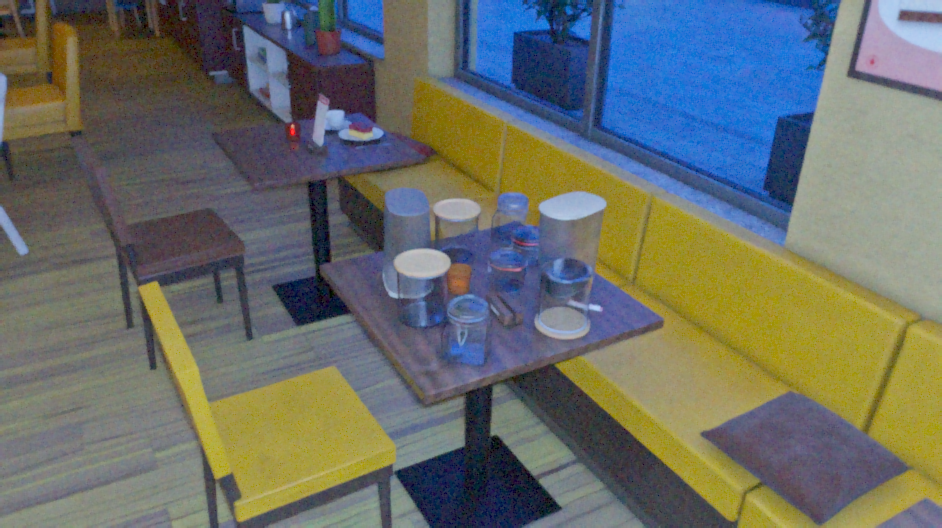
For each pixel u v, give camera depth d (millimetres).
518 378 2736
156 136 5577
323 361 3043
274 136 3248
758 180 5012
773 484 1760
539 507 2343
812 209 2134
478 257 2253
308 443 1923
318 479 1828
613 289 2094
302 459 1870
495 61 8075
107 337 3164
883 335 1913
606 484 2439
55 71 5034
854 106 1954
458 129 3701
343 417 2019
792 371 2174
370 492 2402
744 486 1818
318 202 3252
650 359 2291
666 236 2553
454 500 2363
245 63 6857
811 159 2102
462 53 4079
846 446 1810
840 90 1979
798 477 1734
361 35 5202
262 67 5890
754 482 1832
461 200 2226
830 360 2061
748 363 2282
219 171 4947
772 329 2215
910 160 1852
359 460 1875
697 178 2723
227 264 2971
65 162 5047
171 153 5246
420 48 4113
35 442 2573
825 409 1939
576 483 2457
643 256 2661
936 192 1812
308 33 5086
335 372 2201
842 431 1855
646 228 2632
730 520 1861
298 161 2972
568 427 2498
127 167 4983
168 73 7326
